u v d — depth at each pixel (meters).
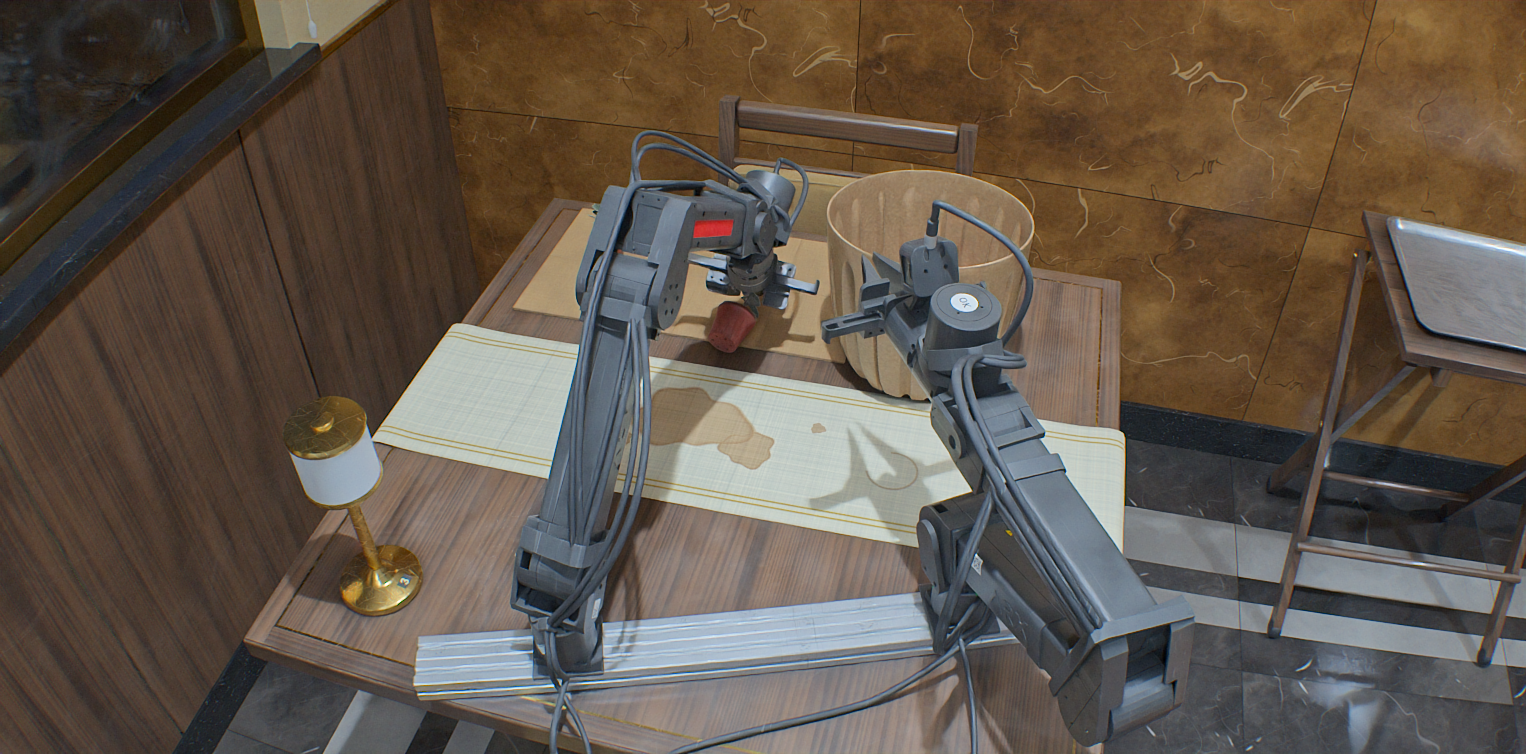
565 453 1.001
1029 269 0.932
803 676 1.097
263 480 1.870
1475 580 2.113
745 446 1.343
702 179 2.282
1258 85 1.863
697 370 1.446
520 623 1.138
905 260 0.994
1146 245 2.131
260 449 1.849
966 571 0.897
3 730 1.246
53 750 1.358
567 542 0.977
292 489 1.966
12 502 1.264
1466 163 1.836
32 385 1.283
